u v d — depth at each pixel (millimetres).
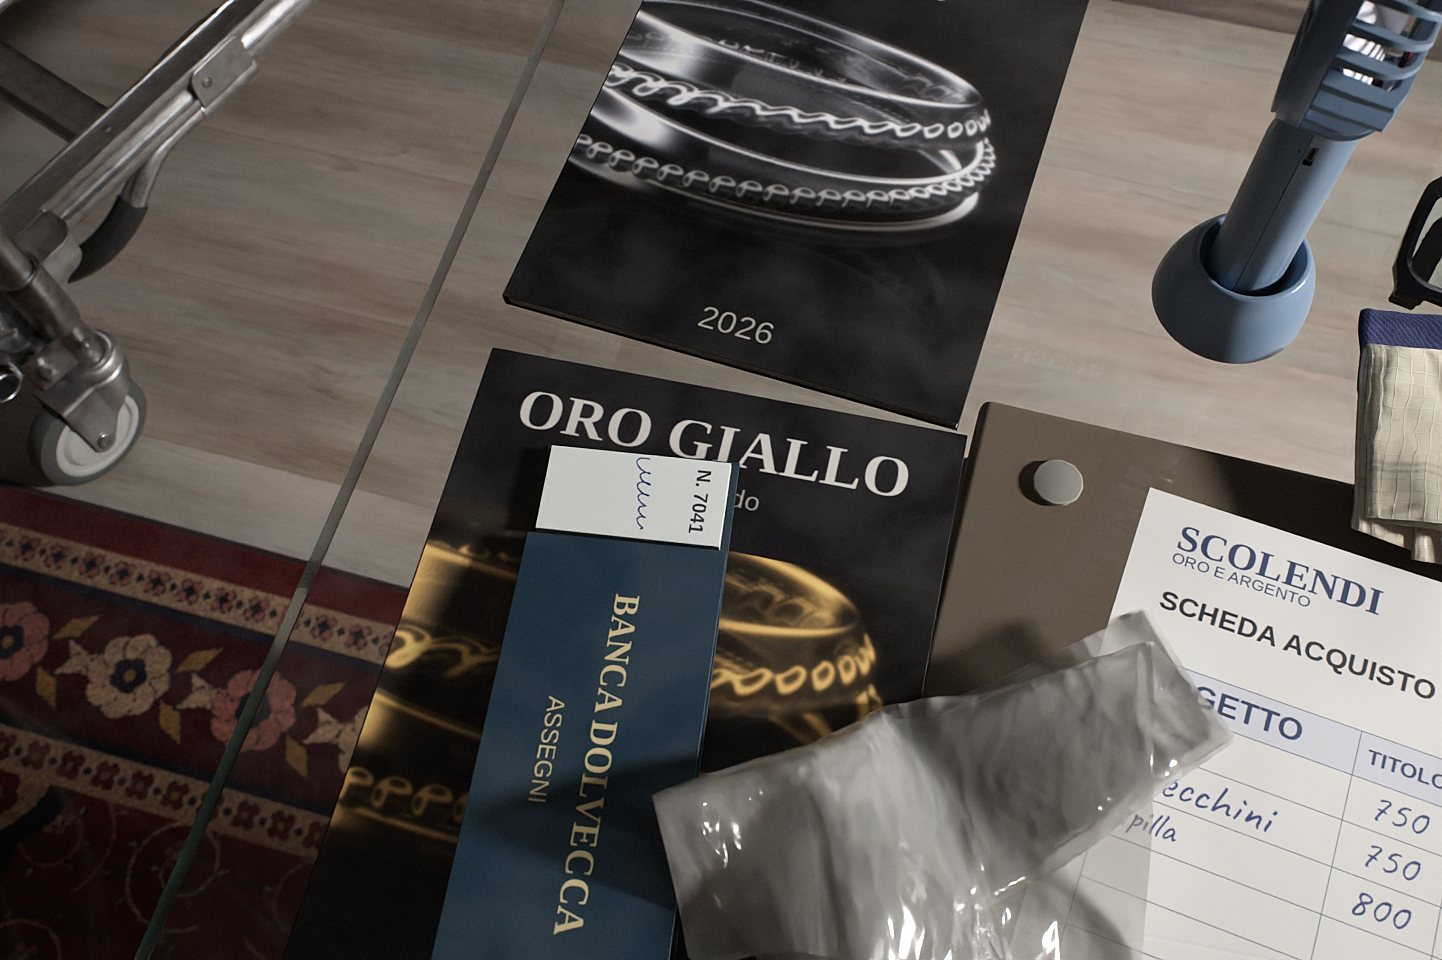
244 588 1402
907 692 558
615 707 543
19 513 1443
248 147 1640
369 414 1489
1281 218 557
